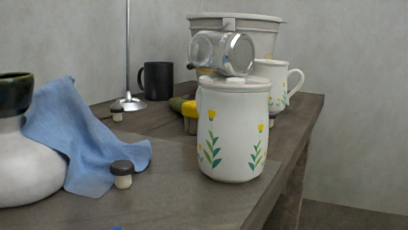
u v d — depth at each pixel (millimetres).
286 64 696
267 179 382
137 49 914
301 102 873
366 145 1080
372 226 1124
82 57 721
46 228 256
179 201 325
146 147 409
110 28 794
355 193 1133
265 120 358
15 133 311
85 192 328
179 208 311
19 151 292
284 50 1146
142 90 885
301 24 1096
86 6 703
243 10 1179
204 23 791
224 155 349
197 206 316
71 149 362
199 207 314
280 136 559
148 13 933
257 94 339
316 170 1187
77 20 685
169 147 485
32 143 313
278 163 433
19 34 550
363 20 994
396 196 1060
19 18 542
